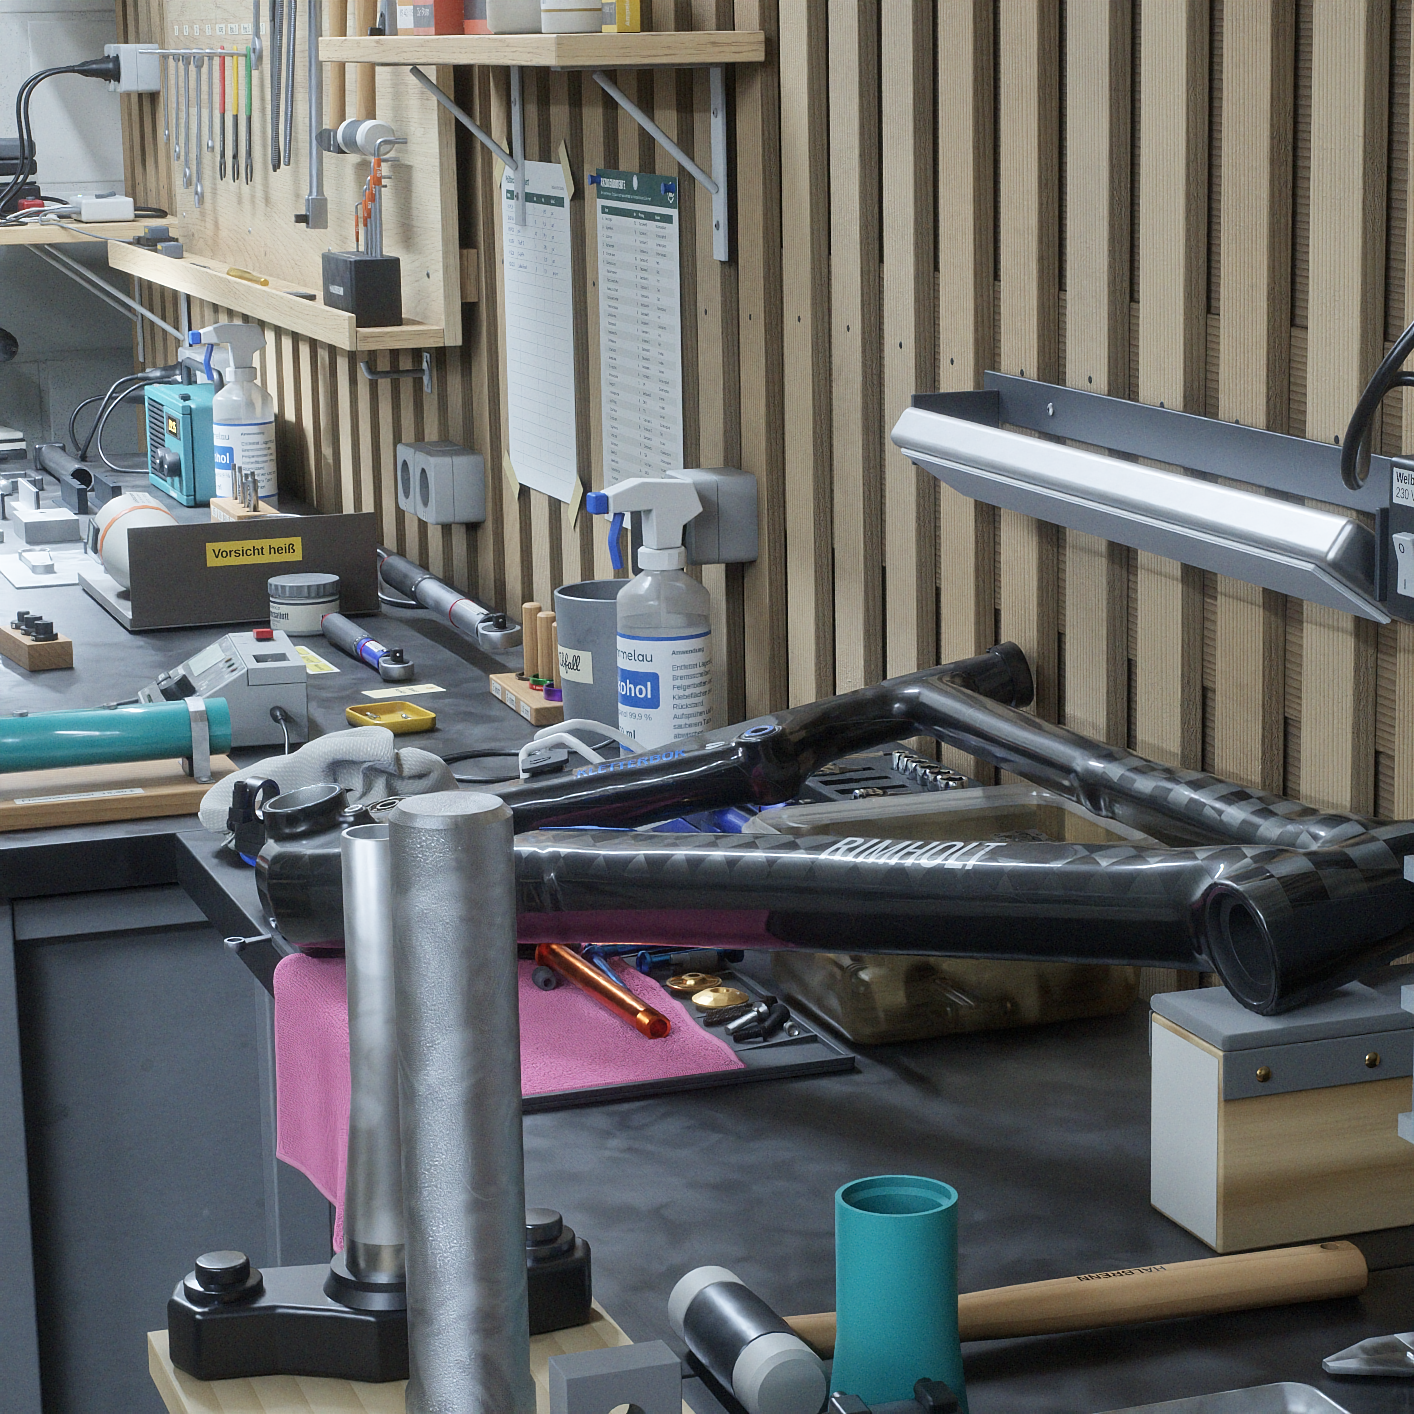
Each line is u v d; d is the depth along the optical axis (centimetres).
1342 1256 145.8
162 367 440.6
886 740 205.4
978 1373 139.1
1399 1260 150.9
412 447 332.9
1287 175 177.0
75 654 304.8
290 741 262.6
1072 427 200.5
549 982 193.8
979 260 213.3
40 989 242.4
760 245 249.1
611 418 286.4
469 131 321.2
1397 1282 148.2
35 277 506.8
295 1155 200.7
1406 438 165.8
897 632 230.2
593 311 289.0
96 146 506.2
